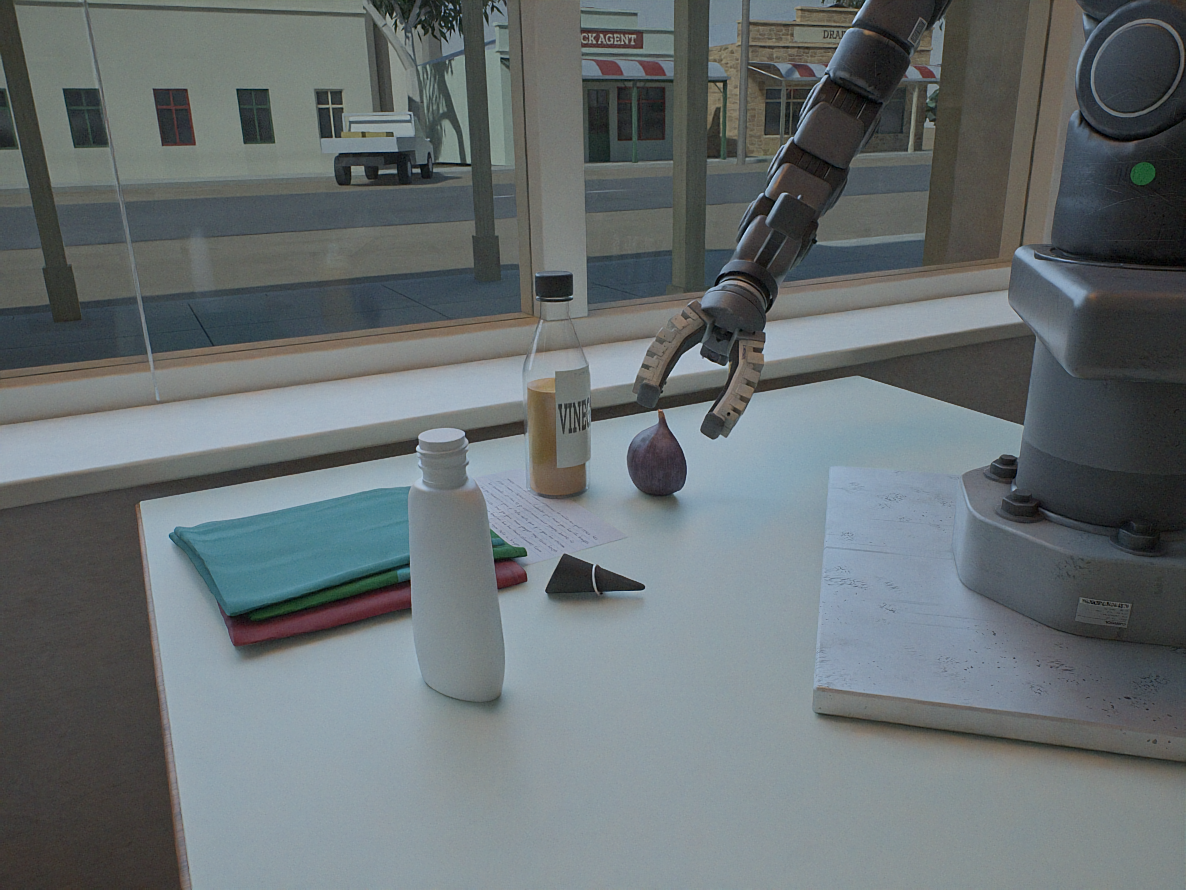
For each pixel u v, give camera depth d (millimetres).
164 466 740
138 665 795
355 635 520
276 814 383
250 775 407
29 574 734
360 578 555
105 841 825
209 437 784
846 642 473
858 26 708
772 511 676
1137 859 350
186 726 442
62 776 791
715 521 661
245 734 435
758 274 661
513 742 426
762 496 704
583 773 404
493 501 705
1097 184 449
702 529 648
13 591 732
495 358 1045
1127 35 424
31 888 806
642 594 559
